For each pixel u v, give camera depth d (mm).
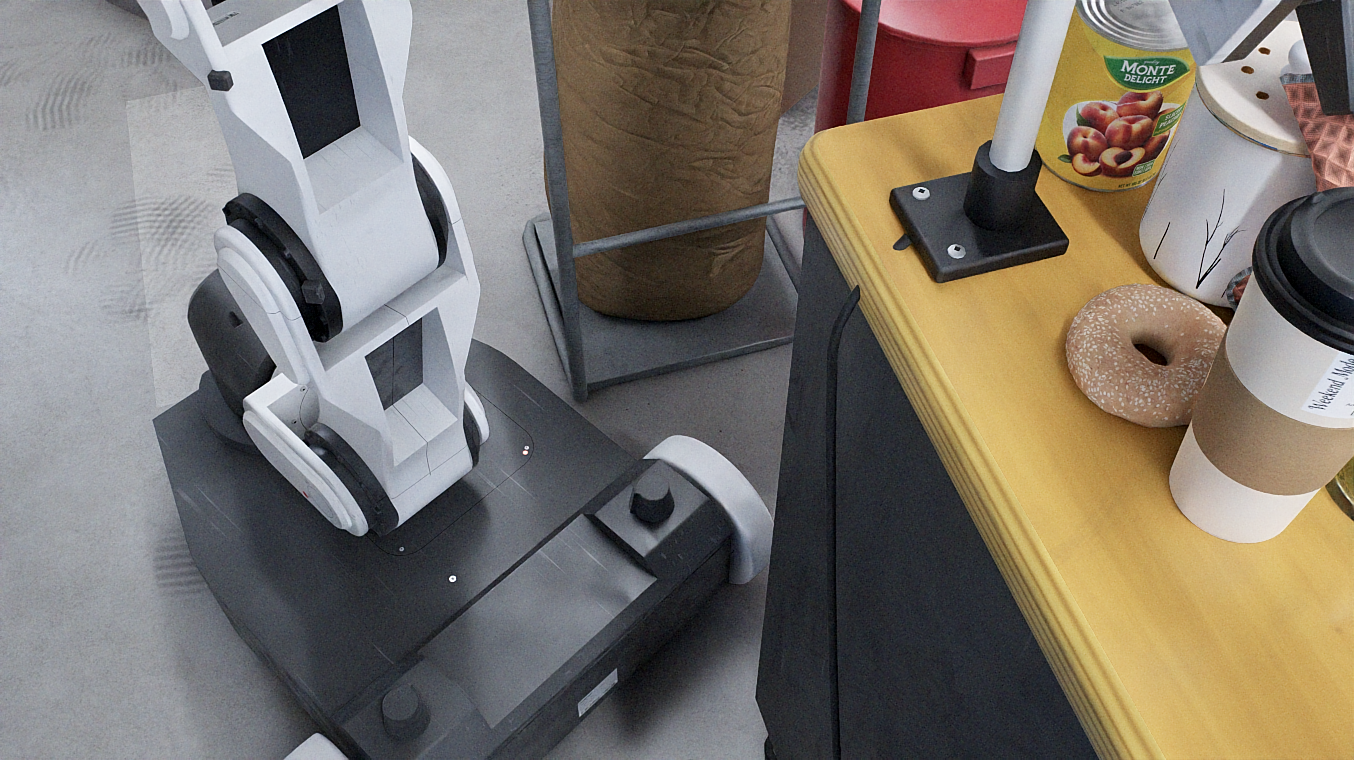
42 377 1802
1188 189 635
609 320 1835
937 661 752
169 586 1589
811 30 2065
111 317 1873
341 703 1309
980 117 773
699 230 1566
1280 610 562
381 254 1042
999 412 632
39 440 1732
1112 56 664
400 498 1310
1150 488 603
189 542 1432
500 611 1351
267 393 1354
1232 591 568
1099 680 547
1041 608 579
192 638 1544
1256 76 604
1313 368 478
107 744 1460
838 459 854
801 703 1150
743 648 1532
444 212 1091
